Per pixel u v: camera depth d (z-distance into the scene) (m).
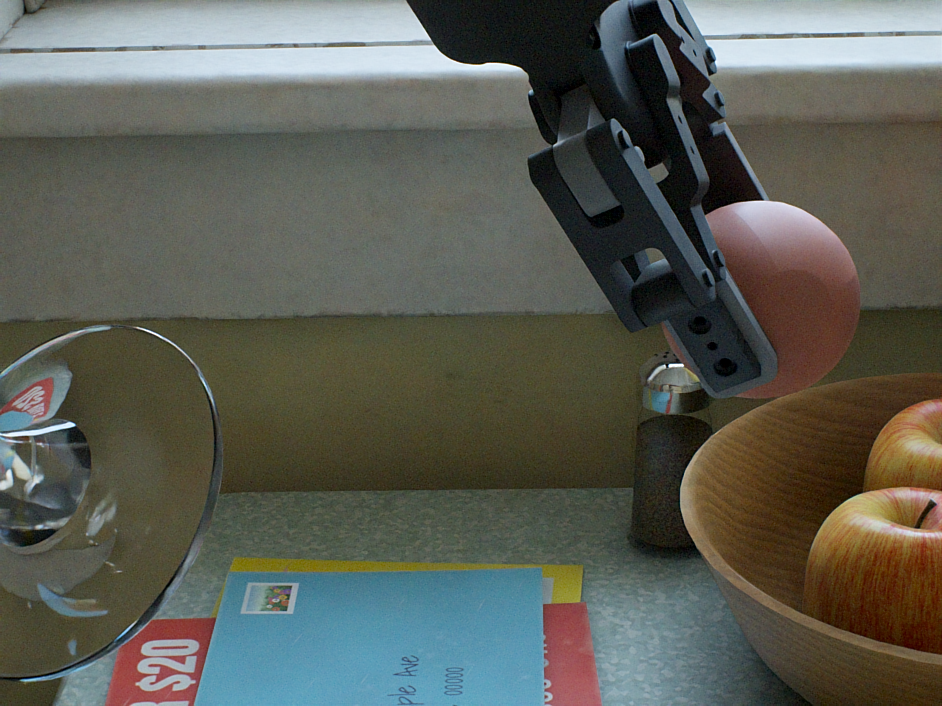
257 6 0.953
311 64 0.859
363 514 0.910
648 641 0.807
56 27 0.927
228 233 0.909
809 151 0.886
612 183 0.506
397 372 0.955
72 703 0.778
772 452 0.824
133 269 0.918
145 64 0.866
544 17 0.515
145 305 0.925
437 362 0.952
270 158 0.894
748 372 0.560
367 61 0.861
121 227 0.910
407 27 0.910
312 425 0.968
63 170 0.899
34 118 0.856
